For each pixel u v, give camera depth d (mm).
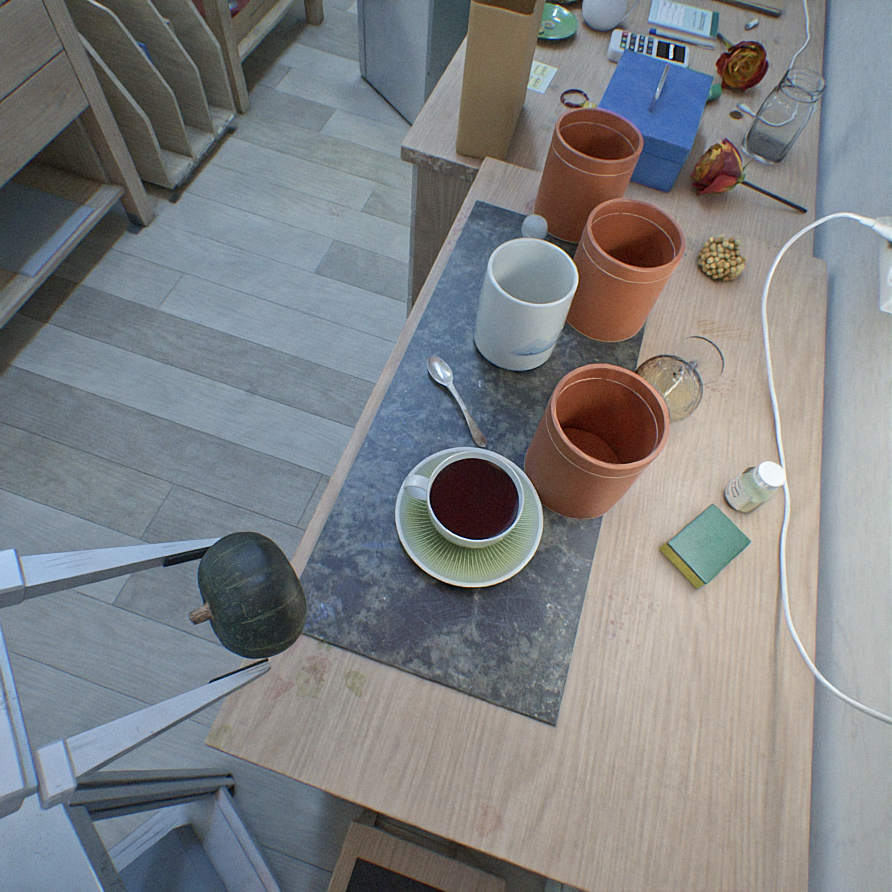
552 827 540
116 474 1591
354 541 639
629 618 635
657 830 547
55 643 1388
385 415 714
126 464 1606
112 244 1948
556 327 701
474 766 556
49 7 1418
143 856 1022
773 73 1228
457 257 844
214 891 1034
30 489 1549
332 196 2151
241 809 1277
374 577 624
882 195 859
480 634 608
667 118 974
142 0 1786
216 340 1817
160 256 1945
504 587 633
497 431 720
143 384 1723
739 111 1153
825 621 666
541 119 1080
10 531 1494
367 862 851
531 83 1125
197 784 1041
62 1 1444
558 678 596
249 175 2157
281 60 2488
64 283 1858
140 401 1697
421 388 737
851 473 710
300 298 1923
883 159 893
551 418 581
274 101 2362
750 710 604
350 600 610
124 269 1906
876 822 510
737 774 575
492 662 597
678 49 1188
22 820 594
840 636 633
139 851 1106
